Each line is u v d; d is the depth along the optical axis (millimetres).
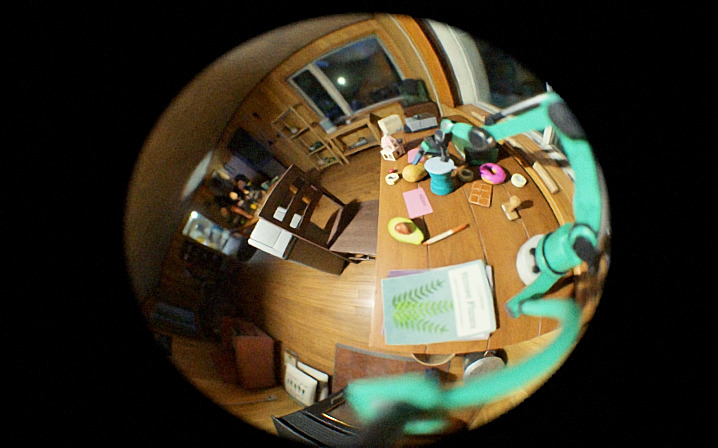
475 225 346
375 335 322
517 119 93
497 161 386
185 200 2052
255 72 553
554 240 121
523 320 165
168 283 1481
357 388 54
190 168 1335
